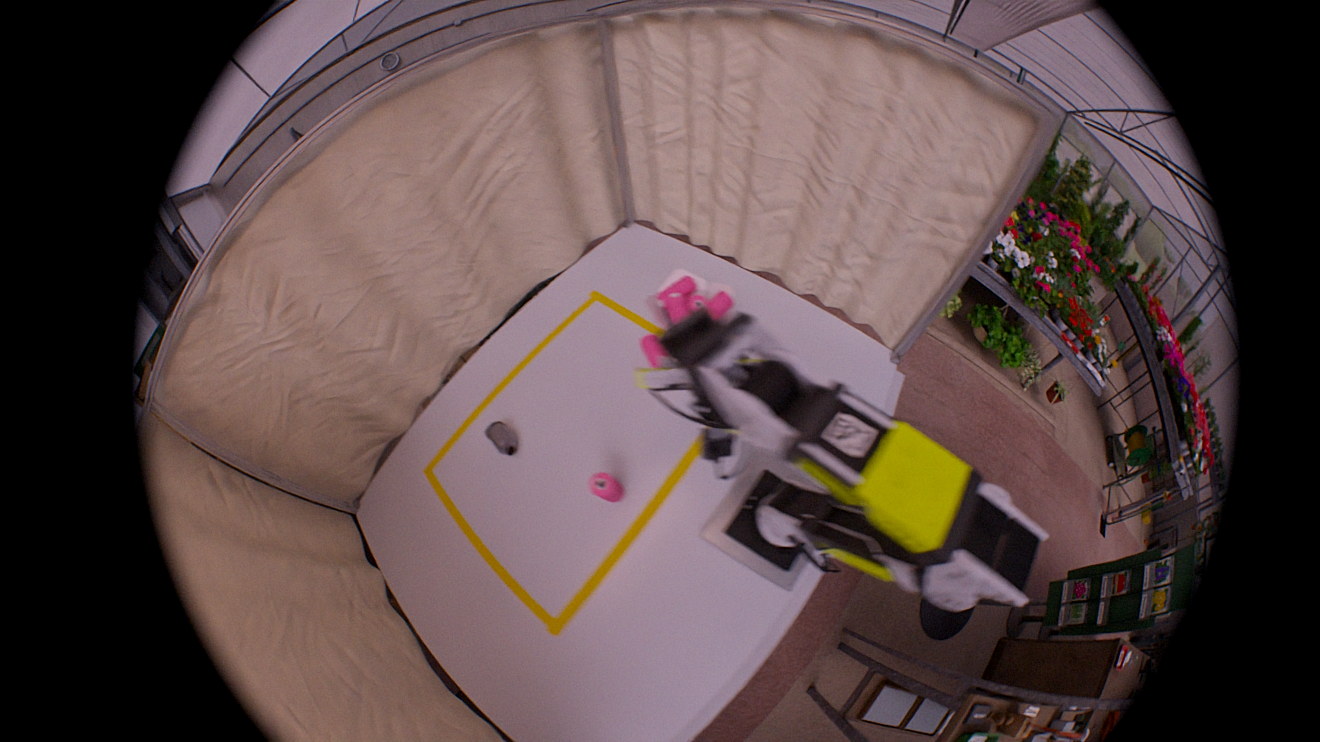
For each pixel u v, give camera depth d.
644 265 0.870
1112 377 1.571
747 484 0.556
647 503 0.553
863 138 0.416
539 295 0.826
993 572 0.112
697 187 0.744
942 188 0.385
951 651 0.825
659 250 0.904
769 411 0.229
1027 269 1.212
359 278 0.376
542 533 0.518
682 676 0.386
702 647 0.416
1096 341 0.865
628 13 0.368
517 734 0.281
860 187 0.499
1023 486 1.222
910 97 0.294
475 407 0.652
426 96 0.287
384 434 0.570
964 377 1.658
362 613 0.283
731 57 0.412
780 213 0.679
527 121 0.495
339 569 0.300
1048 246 1.343
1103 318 0.787
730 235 0.822
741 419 0.259
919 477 0.169
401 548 0.464
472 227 0.566
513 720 0.300
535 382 0.684
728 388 0.235
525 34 0.333
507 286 0.754
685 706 0.352
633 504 0.552
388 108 0.239
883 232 0.541
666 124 0.631
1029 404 1.508
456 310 0.638
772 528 0.424
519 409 0.650
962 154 0.311
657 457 0.598
